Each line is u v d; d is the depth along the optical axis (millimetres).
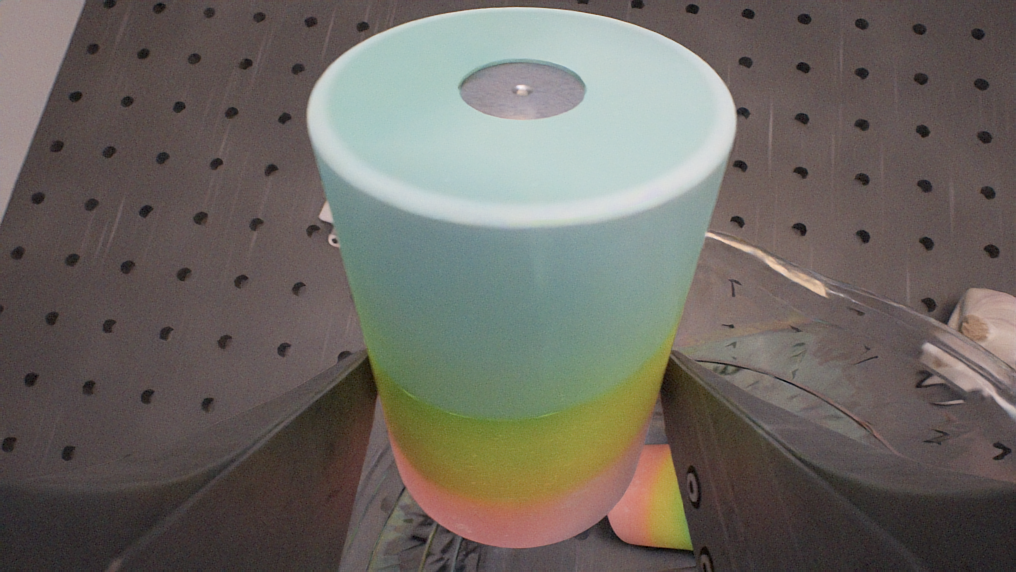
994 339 452
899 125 551
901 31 577
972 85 559
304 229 548
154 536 64
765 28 583
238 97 587
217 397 511
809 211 533
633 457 145
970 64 564
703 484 119
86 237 555
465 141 91
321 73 590
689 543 394
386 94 100
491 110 98
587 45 114
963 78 561
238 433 90
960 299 508
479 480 128
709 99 100
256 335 524
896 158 543
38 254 552
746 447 98
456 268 86
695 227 95
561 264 85
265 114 581
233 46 603
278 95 586
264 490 89
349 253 102
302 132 574
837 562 72
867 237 529
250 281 537
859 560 68
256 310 530
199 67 598
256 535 87
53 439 508
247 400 510
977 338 458
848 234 526
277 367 516
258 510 87
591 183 84
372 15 605
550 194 82
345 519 128
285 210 554
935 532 57
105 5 625
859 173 541
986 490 51
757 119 559
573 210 80
